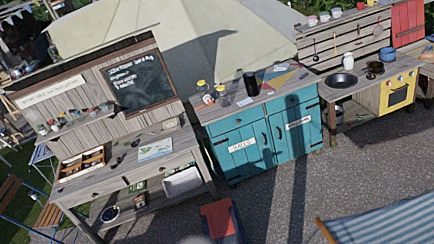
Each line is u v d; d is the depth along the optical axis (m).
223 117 2.282
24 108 2.284
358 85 2.592
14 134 4.938
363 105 3.027
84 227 2.437
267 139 2.556
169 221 2.702
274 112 2.418
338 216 2.269
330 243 1.228
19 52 8.479
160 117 2.693
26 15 9.824
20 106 2.252
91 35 4.202
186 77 3.562
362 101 3.015
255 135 2.494
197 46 3.593
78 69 2.241
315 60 2.769
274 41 3.799
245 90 2.498
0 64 8.325
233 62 3.581
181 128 2.495
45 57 9.885
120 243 2.628
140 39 2.262
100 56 2.237
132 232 2.702
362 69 2.795
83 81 2.298
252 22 3.849
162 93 2.549
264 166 2.730
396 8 2.859
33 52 9.408
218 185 2.916
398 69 2.626
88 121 2.348
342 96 2.528
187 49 3.623
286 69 2.582
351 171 2.594
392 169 2.474
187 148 2.256
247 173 2.718
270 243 2.249
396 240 1.213
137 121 2.650
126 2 4.115
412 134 2.728
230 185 2.795
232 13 3.850
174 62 3.641
